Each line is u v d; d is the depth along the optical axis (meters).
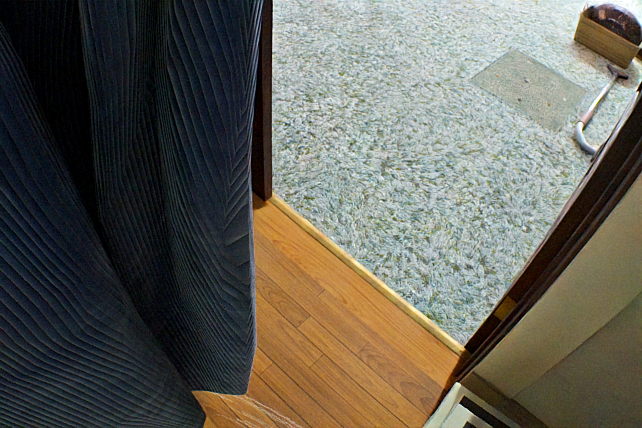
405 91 1.981
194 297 0.236
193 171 0.167
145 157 0.177
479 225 1.543
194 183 0.171
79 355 0.154
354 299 1.315
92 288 0.141
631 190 0.504
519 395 0.936
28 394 0.156
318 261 1.387
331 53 2.127
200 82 0.141
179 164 0.168
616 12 2.433
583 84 2.227
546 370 0.799
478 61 2.226
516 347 0.830
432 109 1.917
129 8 0.107
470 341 1.189
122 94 0.128
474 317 1.317
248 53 0.133
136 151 0.169
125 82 0.126
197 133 0.155
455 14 2.555
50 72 0.133
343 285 1.341
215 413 1.072
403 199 1.580
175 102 0.150
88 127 0.170
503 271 1.422
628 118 0.591
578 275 0.635
